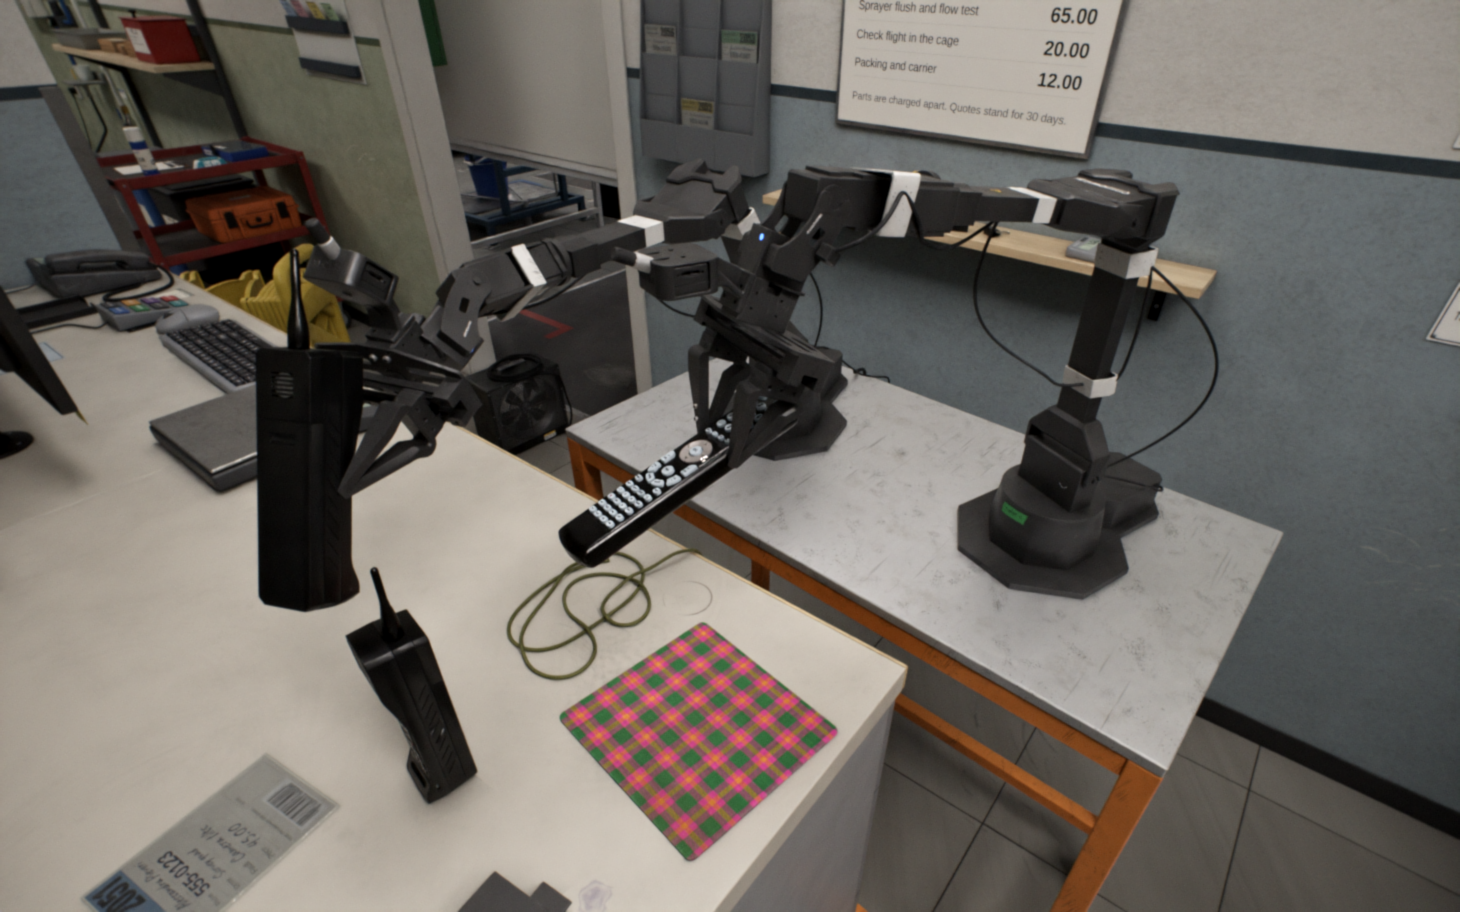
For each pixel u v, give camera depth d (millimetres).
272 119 3378
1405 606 1464
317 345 611
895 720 1852
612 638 842
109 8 3883
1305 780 1723
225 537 981
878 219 560
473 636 843
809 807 711
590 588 908
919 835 1608
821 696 779
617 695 774
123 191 2832
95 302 1628
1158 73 1307
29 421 1217
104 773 699
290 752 718
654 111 1970
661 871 628
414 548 966
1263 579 1609
